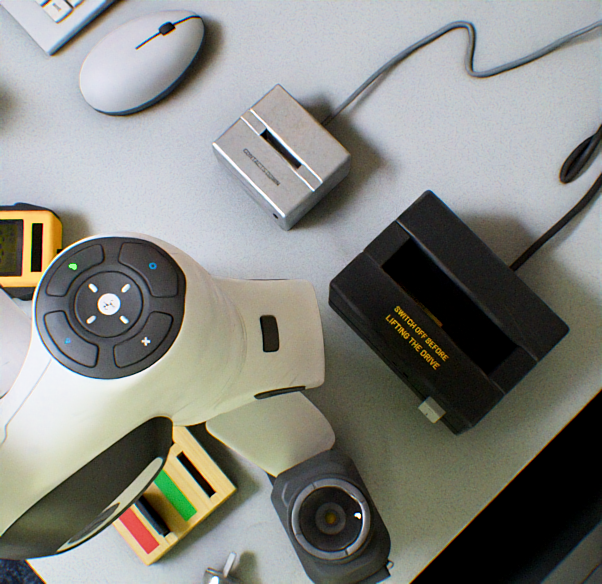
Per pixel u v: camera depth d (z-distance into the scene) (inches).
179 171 34.26
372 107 34.58
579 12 35.10
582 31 34.32
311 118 32.73
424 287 32.42
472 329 32.18
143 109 34.65
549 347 30.09
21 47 35.08
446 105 34.57
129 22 33.99
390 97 34.64
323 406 32.87
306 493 18.87
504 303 30.31
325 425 27.96
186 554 32.12
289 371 25.62
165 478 31.66
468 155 34.26
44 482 21.02
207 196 34.11
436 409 30.70
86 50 35.04
